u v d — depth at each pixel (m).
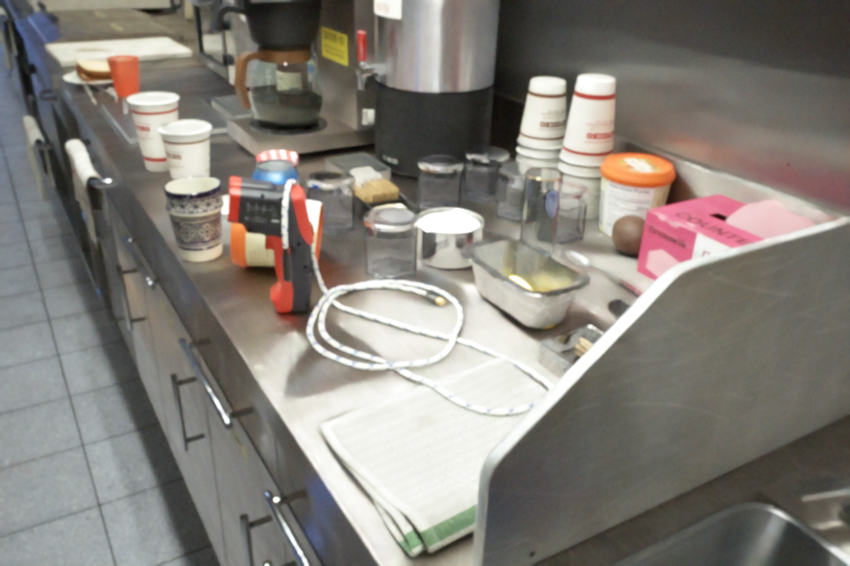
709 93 1.126
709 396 0.629
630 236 1.107
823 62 0.965
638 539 0.627
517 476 0.539
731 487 0.687
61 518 1.853
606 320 0.959
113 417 2.216
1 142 4.613
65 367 2.443
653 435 0.609
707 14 1.100
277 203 0.880
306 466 0.719
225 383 1.122
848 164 0.965
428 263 1.084
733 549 0.685
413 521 0.603
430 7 1.278
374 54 1.507
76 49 2.411
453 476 0.665
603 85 1.181
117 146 1.568
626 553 0.613
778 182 1.058
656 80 1.209
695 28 1.123
